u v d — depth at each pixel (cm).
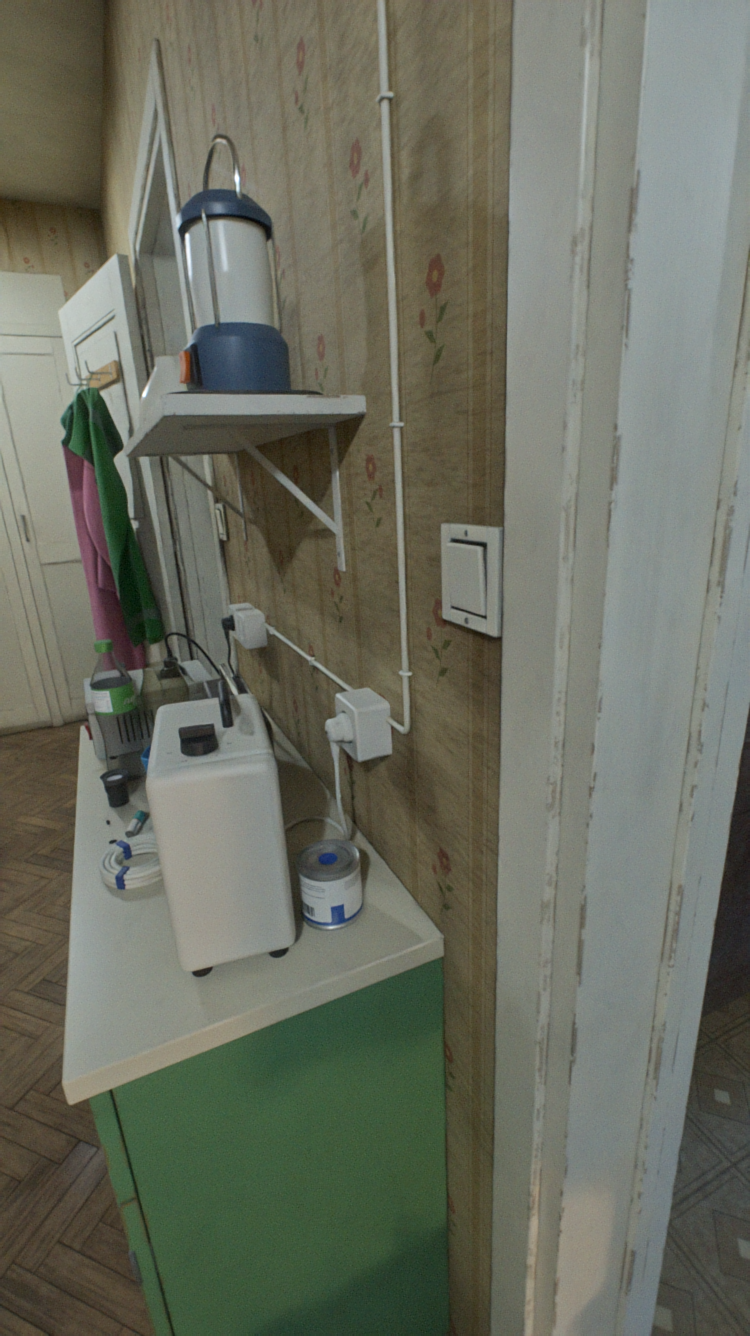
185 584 233.7
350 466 67.6
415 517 55.8
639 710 40.0
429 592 55.8
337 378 66.6
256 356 60.9
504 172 37.6
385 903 71.3
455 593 49.8
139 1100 55.7
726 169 31.6
